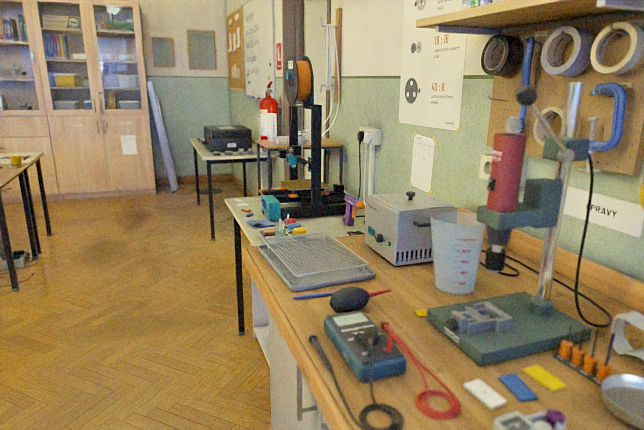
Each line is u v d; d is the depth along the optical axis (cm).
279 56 359.7
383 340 80.0
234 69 542.1
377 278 113.8
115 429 181.2
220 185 596.6
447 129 163.9
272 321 136.3
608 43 101.8
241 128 409.2
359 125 232.9
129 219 449.0
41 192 388.7
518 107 128.2
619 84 100.2
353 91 236.1
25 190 334.4
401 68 189.6
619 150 101.5
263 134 366.6
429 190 177.9
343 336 81.2
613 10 98.0
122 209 482.6
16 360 224.3
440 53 163.7
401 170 197.0
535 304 90.9
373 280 112.7
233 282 313.1
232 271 330.9
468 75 150.5
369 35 214.0
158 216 459.9
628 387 72.3
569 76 109.2
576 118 80.8
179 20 551.0
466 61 151.0
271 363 143.1
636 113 97.3
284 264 112.9
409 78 184.5
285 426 132.0
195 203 509.3
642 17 94.4
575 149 80.8
